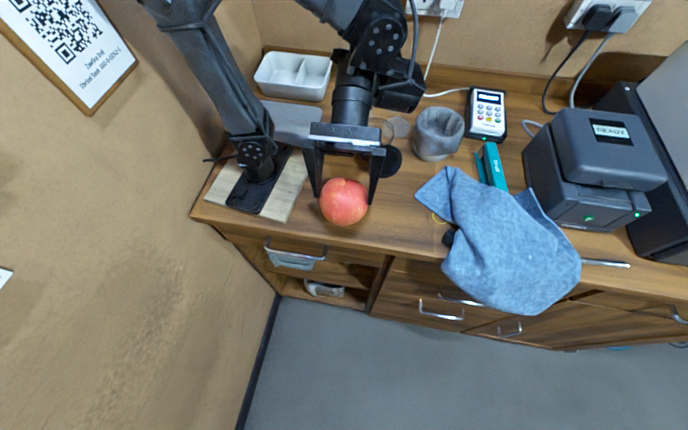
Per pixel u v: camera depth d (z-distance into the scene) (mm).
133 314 483
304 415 1147
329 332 1303
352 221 452
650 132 535
